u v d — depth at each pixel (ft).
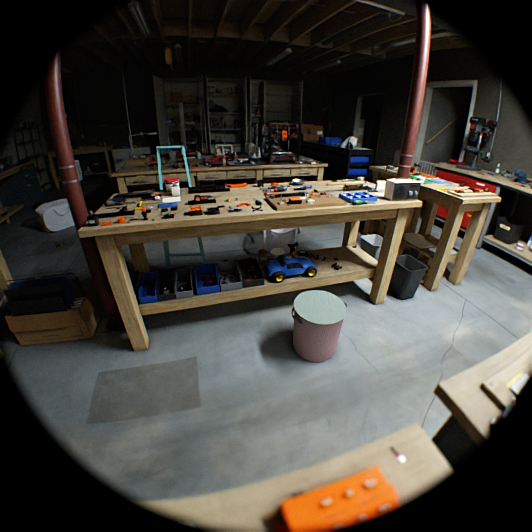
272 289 5.776
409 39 10.313
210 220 4.164
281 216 4.501
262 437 3.698
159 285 5.401
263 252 6.472
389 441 1.250
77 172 4.344
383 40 11.165
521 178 8.164
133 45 12.294
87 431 3.515
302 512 0.896
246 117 19.179
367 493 0.952
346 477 1.099
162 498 2.799
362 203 4.937
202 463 3.311
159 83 17.387
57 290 4.754
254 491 1.048
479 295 6.941
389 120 16.154
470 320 6.005
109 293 5.322
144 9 9.113
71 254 8.857
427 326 5.881
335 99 21.632
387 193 5.312
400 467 1.117
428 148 14.714
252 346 5.366
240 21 11.481
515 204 9.317
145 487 2.902
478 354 5.014
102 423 3.688
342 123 21.200
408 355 5.120
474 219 6.575
